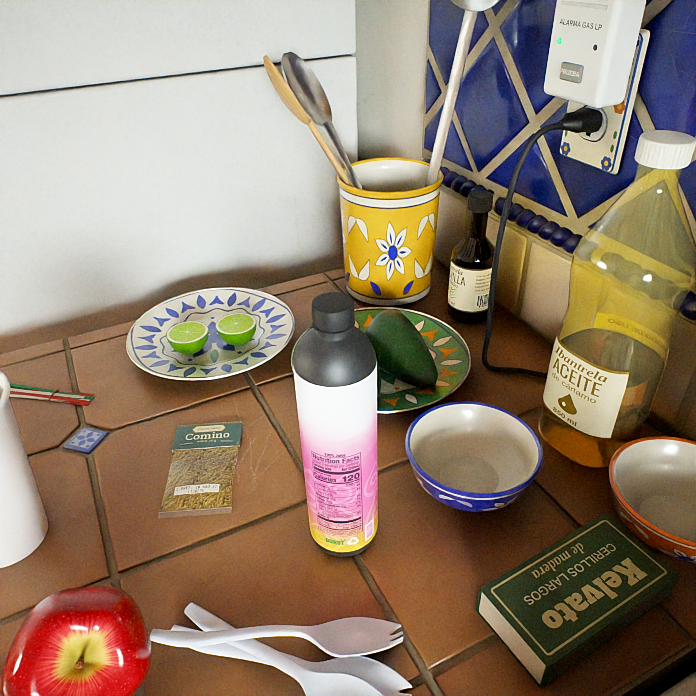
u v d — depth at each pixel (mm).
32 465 549
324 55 790
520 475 499
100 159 733
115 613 343
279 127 811
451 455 532
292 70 713
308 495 438
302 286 807
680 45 454
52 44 653
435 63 732
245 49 742
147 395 626
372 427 398
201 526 487
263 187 845
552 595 401
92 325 836
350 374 360
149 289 847
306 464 417
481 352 674
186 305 745
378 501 504
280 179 850
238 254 881
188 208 812
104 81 693
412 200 670
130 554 467
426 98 765
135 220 789
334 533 441
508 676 385
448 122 659
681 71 459
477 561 454
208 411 603
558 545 432
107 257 797
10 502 435
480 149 697
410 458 480
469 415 537
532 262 672
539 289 674
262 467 539
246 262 893
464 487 503
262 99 782
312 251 935
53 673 324
